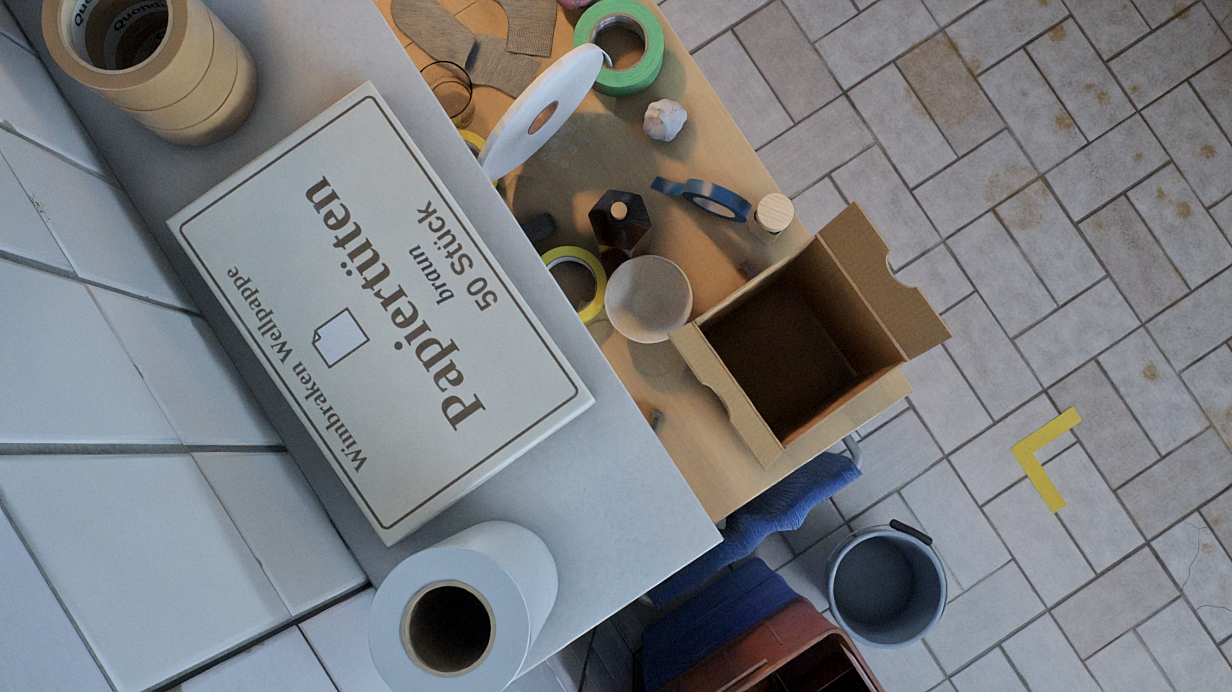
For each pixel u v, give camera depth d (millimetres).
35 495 540
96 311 755
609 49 1748
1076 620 2533
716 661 1785
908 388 1715
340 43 983
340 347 925
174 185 976
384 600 706
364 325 926
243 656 644
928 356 2571
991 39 2617
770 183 1735
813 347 1715
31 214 752
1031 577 2539
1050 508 2548
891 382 1716
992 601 2536
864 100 2608
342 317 926
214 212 932
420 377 924
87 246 816
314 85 981
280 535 826
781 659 1533
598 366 966
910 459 2556
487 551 727
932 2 2623
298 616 769
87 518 574
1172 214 2591
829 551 2543
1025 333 2574
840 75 2612
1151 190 2595
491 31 1750
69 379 653
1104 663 2527
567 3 1705
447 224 931
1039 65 2613
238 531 753
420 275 929
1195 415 2562
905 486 2552
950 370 2569
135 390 735
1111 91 2609
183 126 924
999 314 2577
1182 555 2542
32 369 617
